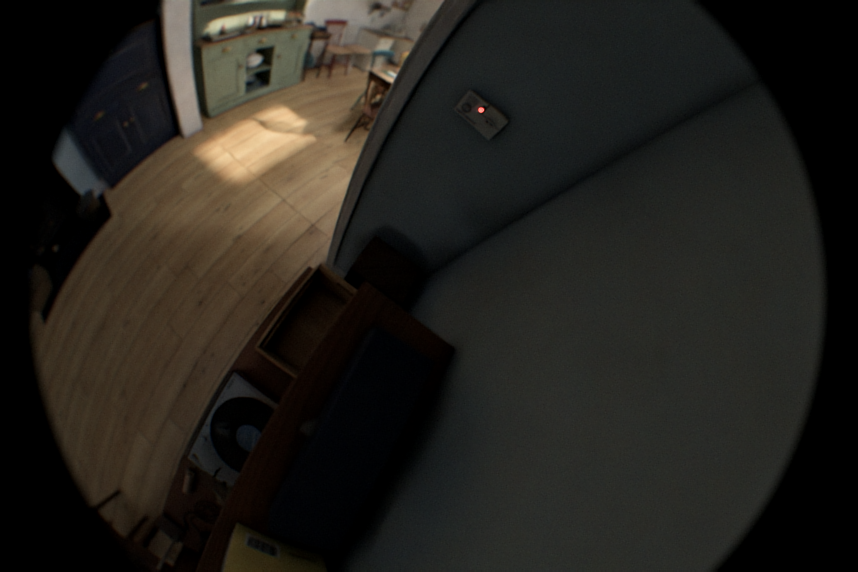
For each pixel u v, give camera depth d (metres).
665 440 0.084
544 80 0.300
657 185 0.213
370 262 0.851
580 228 0.349
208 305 1.053
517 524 0.127
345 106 2.139
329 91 2.074
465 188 0.642
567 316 0.267
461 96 0.415
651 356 0.137
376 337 0.312
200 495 0.324
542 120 0.380
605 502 0.089
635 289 0.191
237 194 1.298
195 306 0.994
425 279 1.104
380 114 0.521
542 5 0.153
